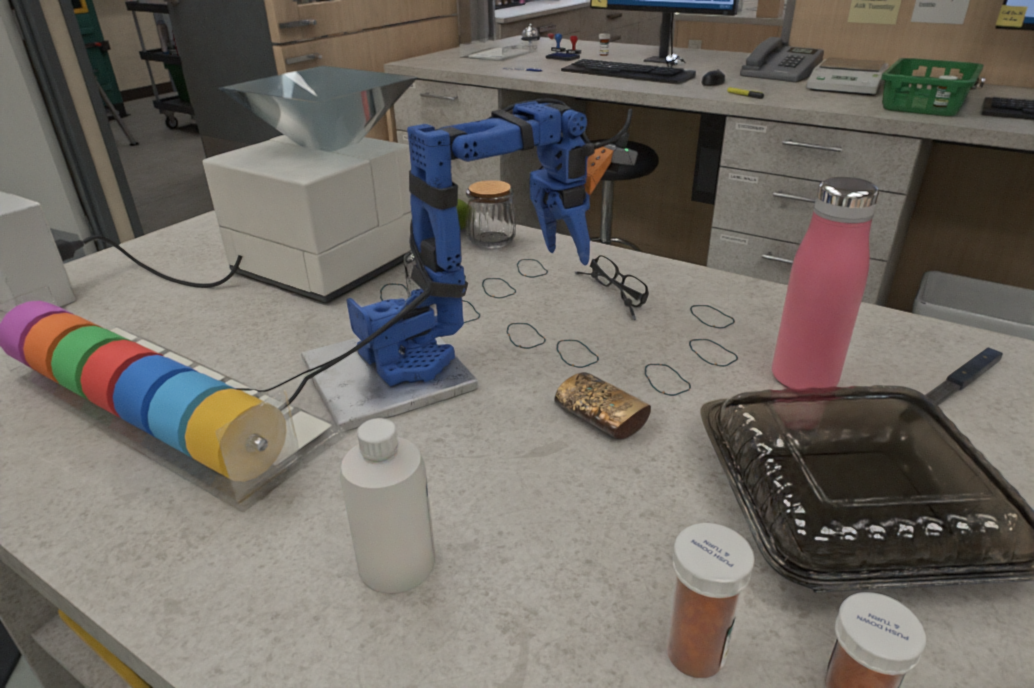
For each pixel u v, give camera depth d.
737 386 0.760
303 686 0.468
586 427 0.703
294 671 0.477
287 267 0.938
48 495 0.629
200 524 0.596
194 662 0.484
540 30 4.460
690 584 0.424
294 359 0.821
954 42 2.091
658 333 0.860
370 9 2.510
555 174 0.786
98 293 0.976
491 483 0.634
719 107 1.965
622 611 0.515
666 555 0.560
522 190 2.640
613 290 0.962
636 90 2.088
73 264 1.062
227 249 0.998
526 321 0.891
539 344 0.839
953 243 2.378
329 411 0.724
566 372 0.789
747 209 2.057
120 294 0.973
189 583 0.543
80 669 1.080
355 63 2.519
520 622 0.508
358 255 0.955
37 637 1.130
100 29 5.487
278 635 0.502
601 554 0.562
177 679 0.473
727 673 0.471
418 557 0.524
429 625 0.507
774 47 2.262
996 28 1.922
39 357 0.714
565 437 0.689
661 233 2.961
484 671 0.475
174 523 0.597
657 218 2.940
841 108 1.855
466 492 0.625
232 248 0.990
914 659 0.411
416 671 0.476
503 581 0.540
